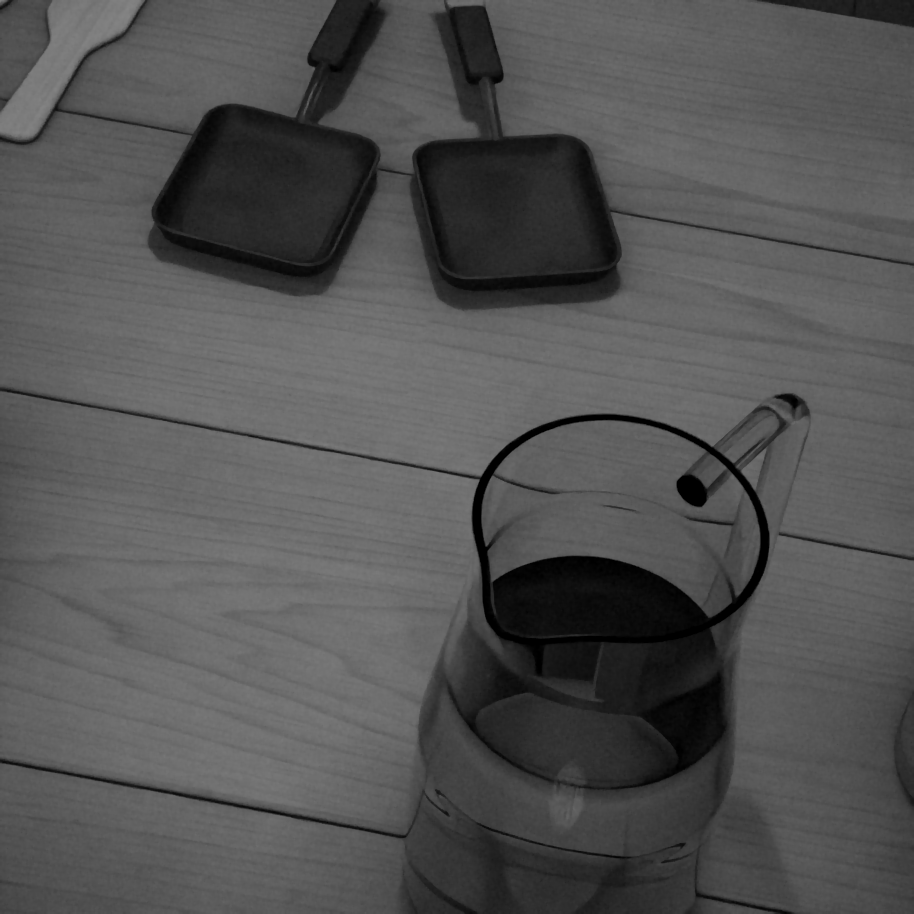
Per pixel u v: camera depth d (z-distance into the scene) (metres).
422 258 1.039
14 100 1.078
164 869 0.824
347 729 0.869
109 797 0.841
